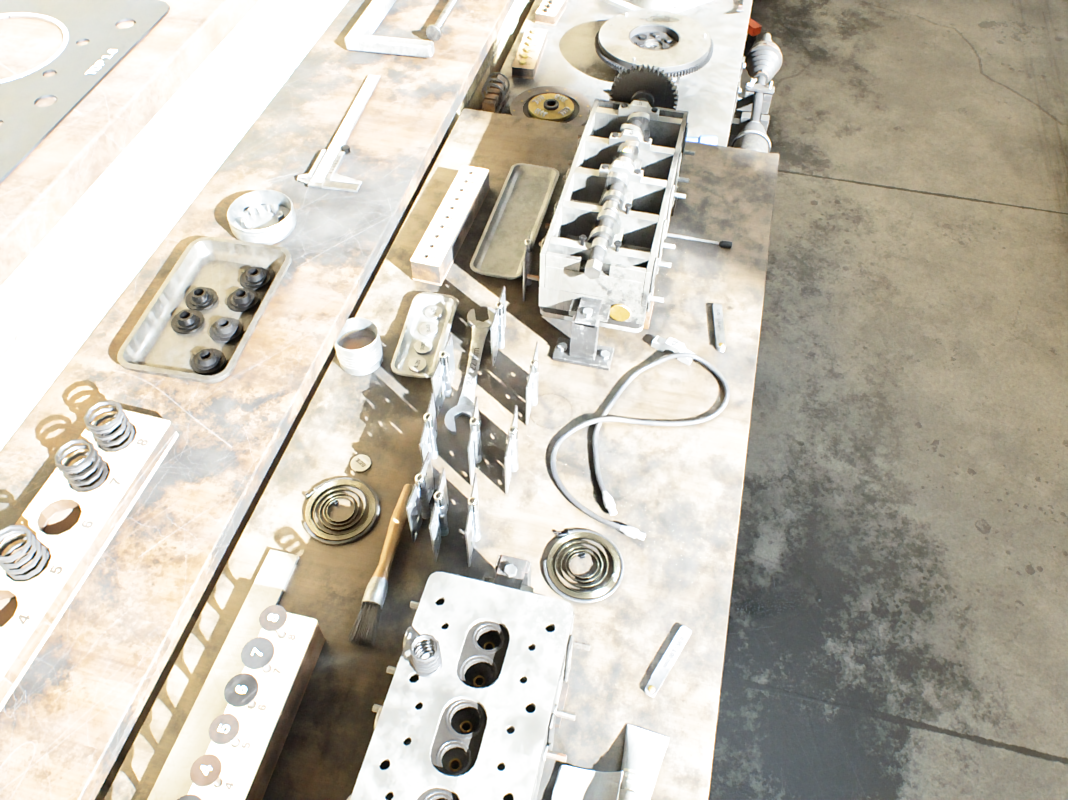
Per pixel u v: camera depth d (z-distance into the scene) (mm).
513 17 2144
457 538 1150
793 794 1772
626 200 1376
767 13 3777
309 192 943
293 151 989
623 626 1072
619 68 1919
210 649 1054
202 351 778
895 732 1849
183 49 525
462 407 1277
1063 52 3572
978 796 1769
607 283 1278
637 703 1012
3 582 629
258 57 1010
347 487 1200
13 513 689
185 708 1009
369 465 1219
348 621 1076
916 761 1812
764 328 2593
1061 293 2685
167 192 888
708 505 1181
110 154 479
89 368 784
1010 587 2061
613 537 1150
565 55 2059
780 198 2978
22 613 614
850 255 2796
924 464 2283
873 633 1989
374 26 1148
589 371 1332
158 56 517
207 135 939
